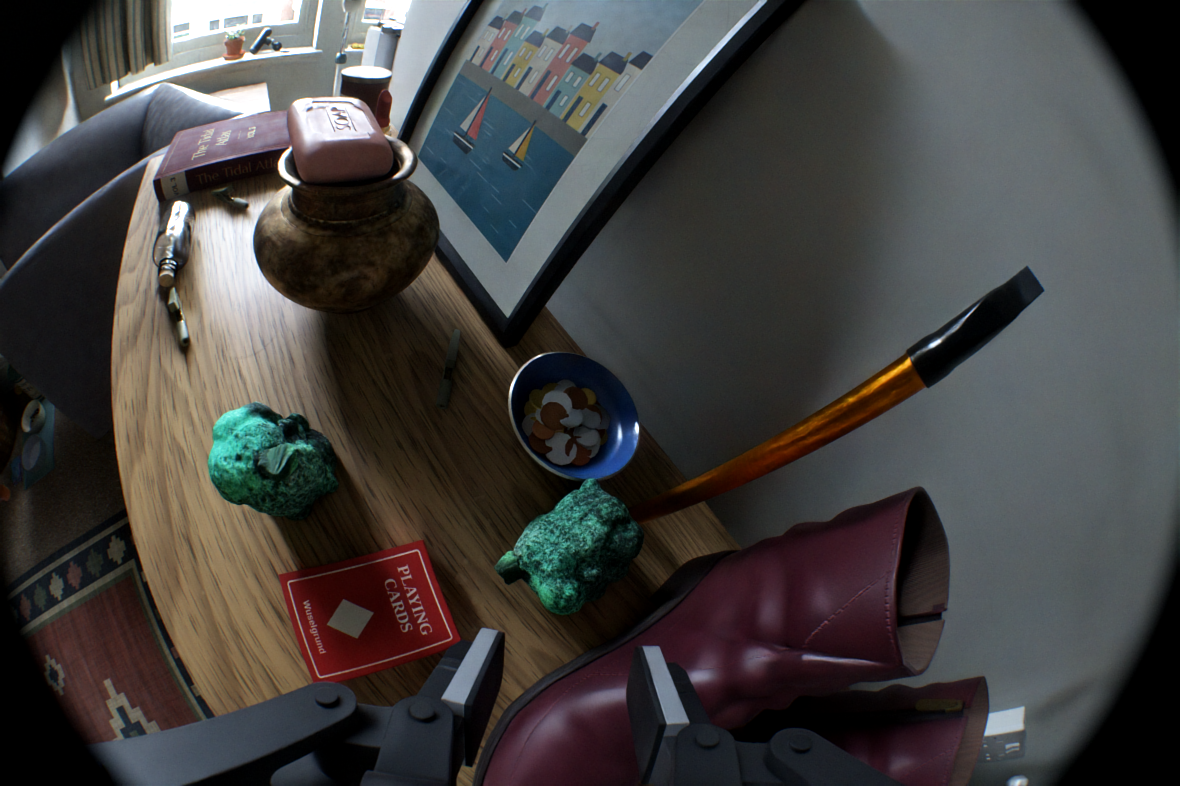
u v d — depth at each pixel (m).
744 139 0.190
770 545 0.189
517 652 0.179
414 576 0.165
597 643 0.202
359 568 0.153
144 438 0.116
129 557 0.329
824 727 0.144
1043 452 0.105
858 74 0.120
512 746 0.122
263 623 0.117
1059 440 0.094
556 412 0.268
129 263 0.140
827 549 0.135
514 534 0.223
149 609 0.308
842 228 0.174
